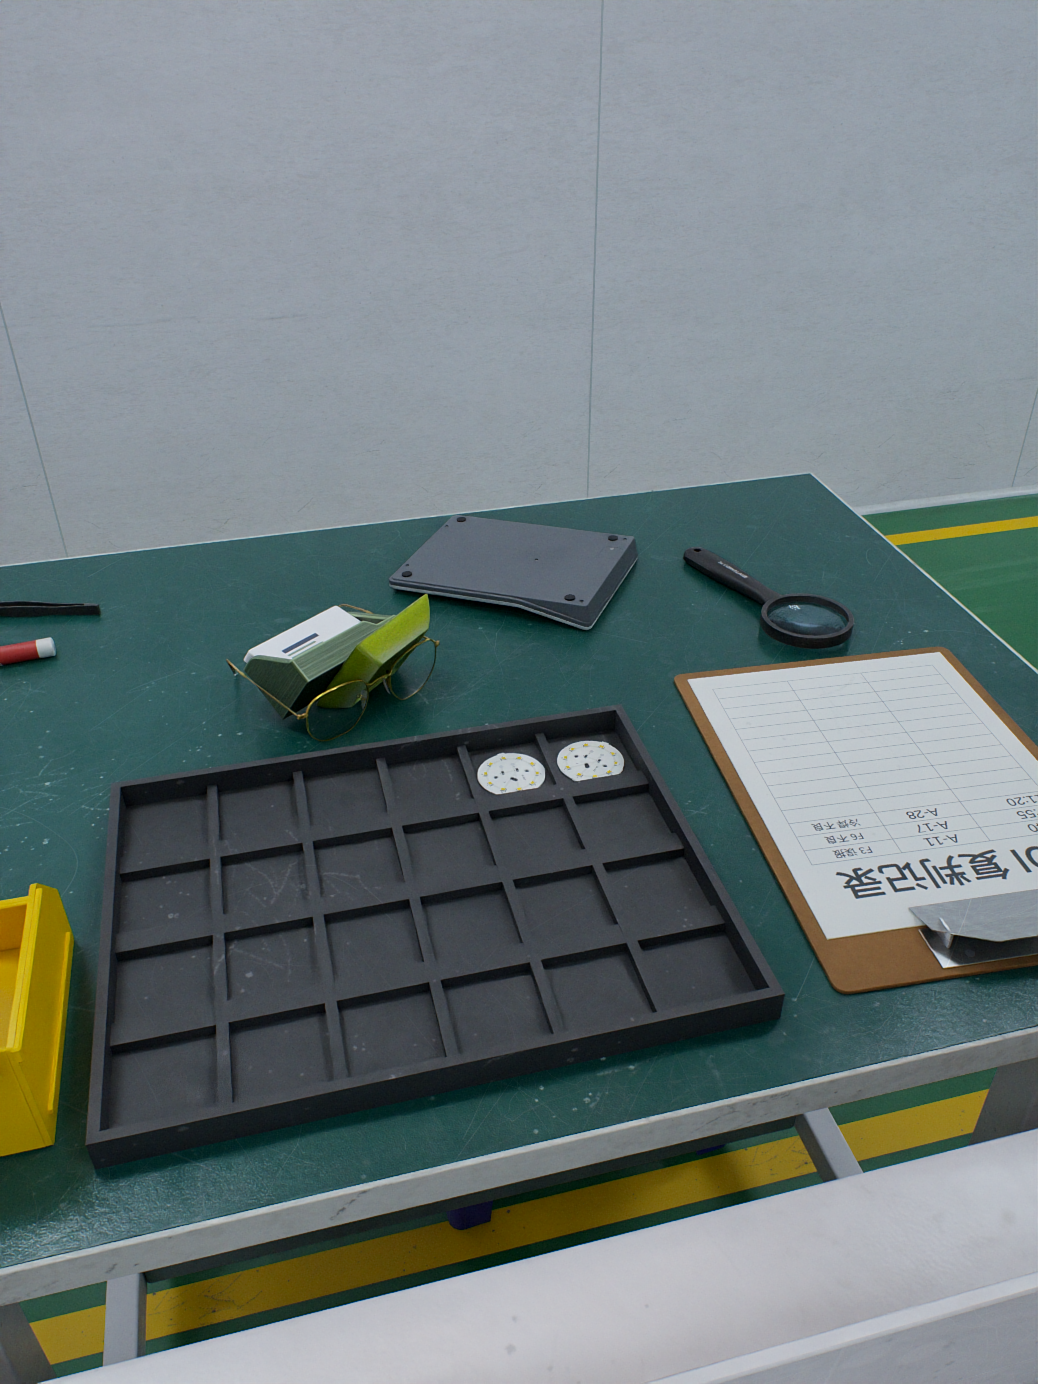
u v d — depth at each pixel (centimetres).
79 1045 59.4
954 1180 48.6
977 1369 39.5
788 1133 138.9
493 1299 44.5
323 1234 112.5
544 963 63.1
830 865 69.8
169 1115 55.6
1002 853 70.6
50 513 231.0
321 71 199.0
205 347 220.3
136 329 215.3
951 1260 45.7
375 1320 43.9
